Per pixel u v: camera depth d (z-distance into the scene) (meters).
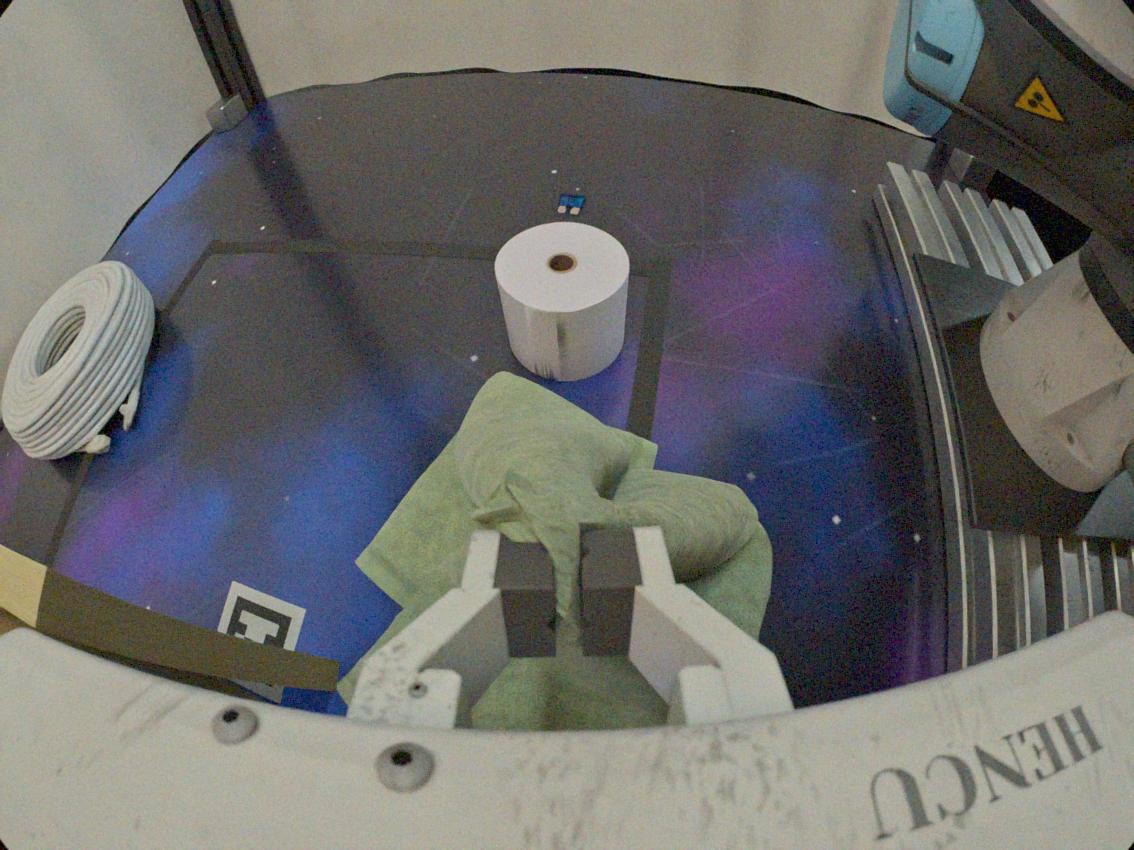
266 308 0.327
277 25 0.446
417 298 0.321
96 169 0.356
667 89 0.458
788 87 0.456
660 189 0.368
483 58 0.493
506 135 0.416
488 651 0.079
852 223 0.350
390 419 0.278
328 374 0.295
